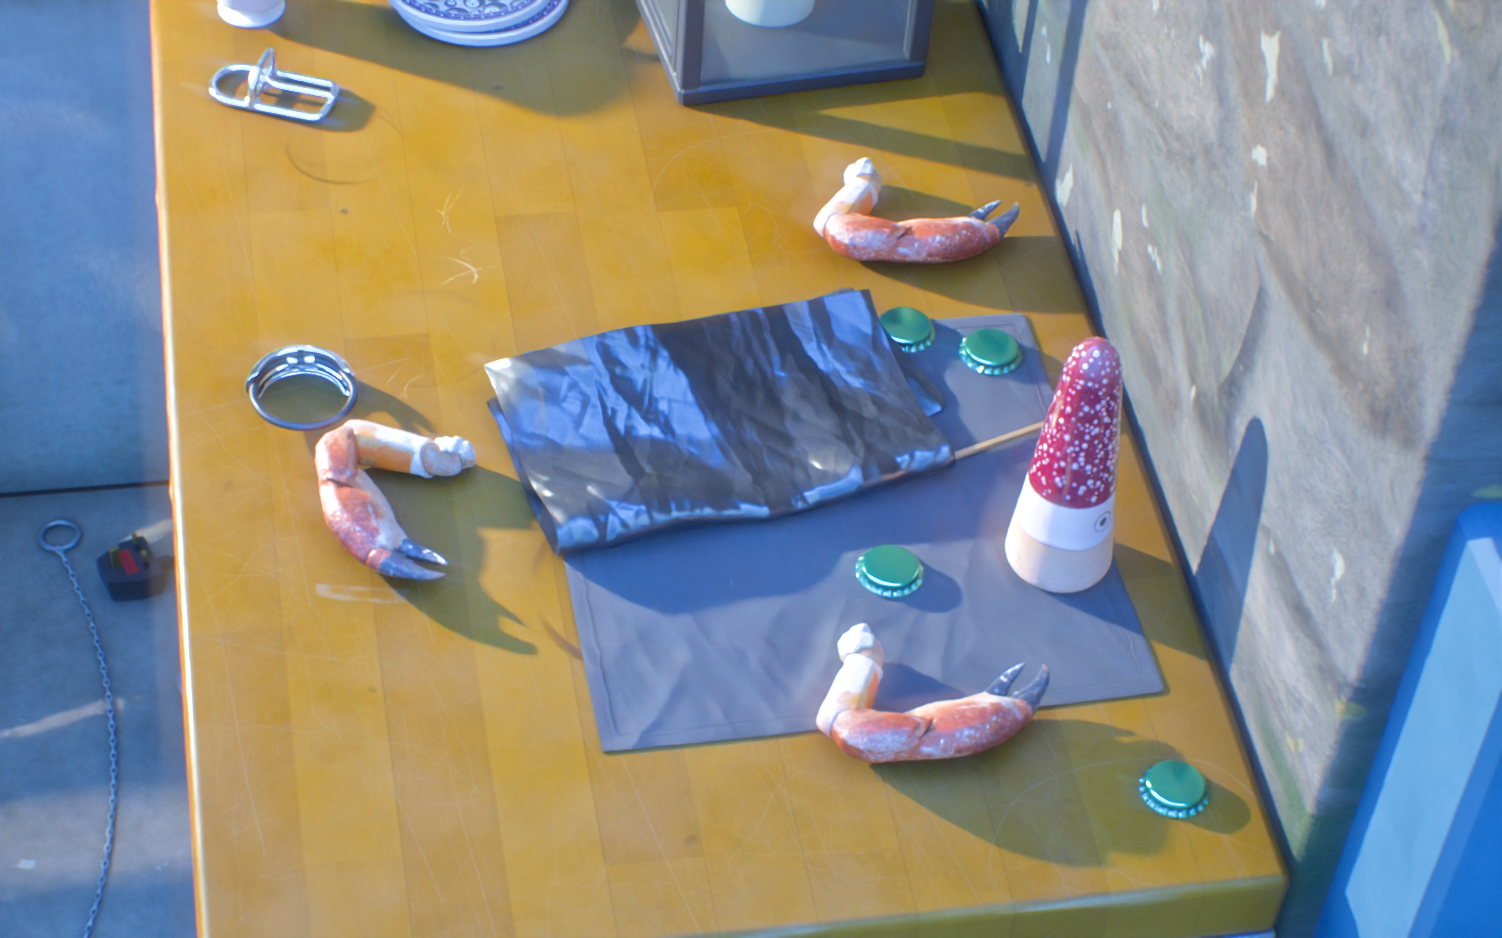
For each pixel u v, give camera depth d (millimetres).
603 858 1272
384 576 1375
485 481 1420
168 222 1534
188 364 1462
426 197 1558
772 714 1331
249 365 1464
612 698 1332
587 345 1457
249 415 1441
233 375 1459
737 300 1517
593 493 1388
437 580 1375
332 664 1337
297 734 1308
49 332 2476
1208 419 1369
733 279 1528
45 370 2506
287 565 1376
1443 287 1084
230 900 1245
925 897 1268
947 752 1303
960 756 1310
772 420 1444
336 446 1395
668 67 1628
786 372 1469
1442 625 1162
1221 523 1362
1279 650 1296
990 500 1429
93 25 2258
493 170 1576
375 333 1485
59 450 2576
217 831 1269
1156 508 1435
